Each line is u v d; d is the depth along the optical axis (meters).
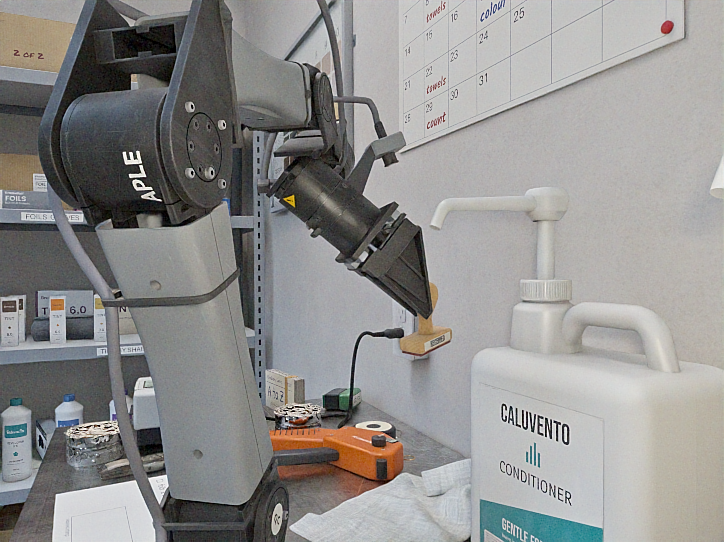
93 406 2.109
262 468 0.378
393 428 0.864
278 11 1.845
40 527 0.618
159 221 0.349
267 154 0.555
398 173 1.062
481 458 0.506
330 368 1.421
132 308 0.322
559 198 0.499
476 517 0.515
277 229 1.887
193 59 0.281
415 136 0.992
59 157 0.283
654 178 0.553
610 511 0.382
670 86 0.536
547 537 0.434
